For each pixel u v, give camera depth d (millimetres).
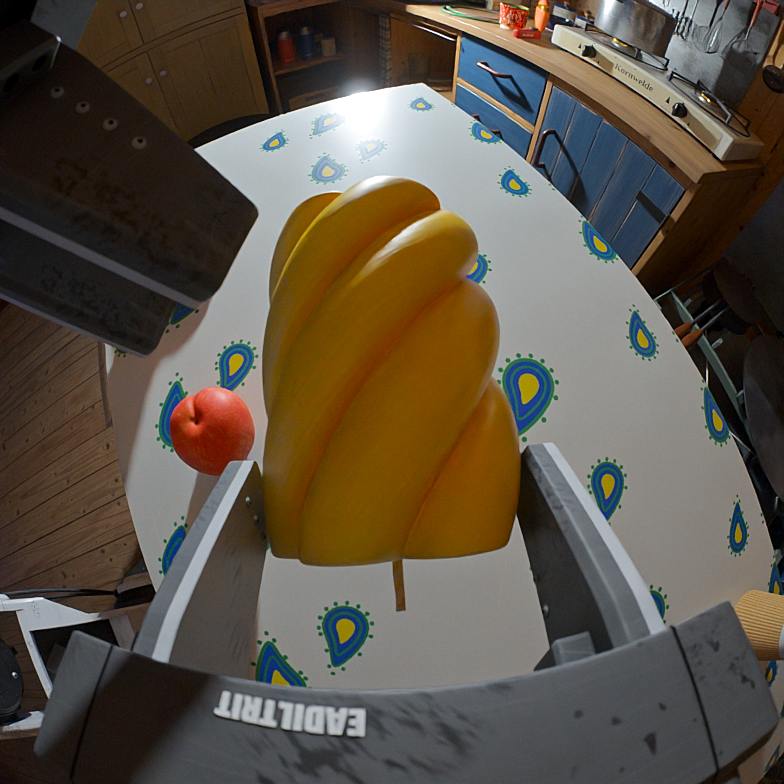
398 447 70
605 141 627
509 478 78
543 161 852
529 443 365
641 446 359
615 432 366
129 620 348
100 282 61
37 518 1034
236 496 78
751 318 573
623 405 377
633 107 504
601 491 344
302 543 70
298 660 290
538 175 521
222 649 57
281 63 1376
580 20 668
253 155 553
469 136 562
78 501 1075
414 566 325
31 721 134
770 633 188
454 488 73
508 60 704
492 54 733
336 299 82
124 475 355
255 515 88
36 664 189
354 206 91
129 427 376
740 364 756
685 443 358
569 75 560
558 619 61
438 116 590
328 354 79
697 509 327
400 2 820
